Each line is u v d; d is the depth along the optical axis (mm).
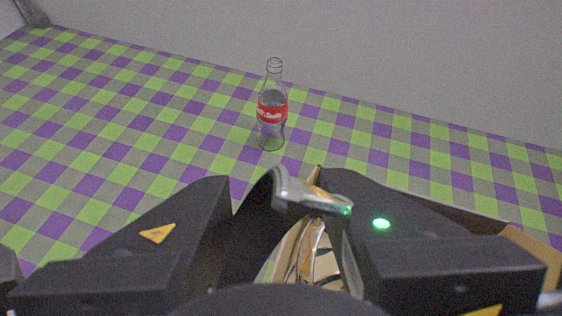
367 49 537
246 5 545
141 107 582
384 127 583
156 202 459
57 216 437
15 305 62
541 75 477
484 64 493
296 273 374
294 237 386
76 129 539
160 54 689
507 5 421
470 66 502
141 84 622
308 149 539
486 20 443
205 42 638
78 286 63
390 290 61
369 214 97
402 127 586
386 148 550
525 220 474
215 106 594
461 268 60
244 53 629
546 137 557
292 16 534
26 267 391
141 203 457
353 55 555
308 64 600
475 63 496
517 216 477
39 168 485
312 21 530
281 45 586
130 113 570
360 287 76
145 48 700
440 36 481
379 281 61
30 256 400
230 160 515
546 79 479
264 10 542
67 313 63
